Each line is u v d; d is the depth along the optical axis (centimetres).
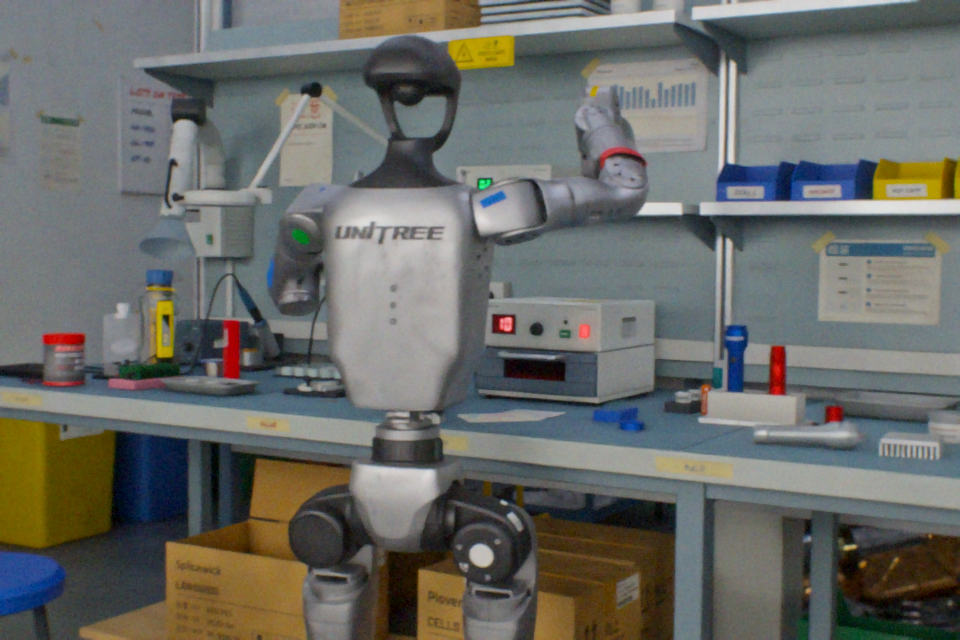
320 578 174.1
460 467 168.2
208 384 223.2
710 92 239.6
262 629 255.1
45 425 429.9
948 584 334.0
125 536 452.6
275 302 184.6
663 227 245.4
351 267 161.7
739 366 194.6
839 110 227.3
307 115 287.9
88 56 501.6
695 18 215.1
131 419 218.9
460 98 267.5
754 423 191.0
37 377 248.5
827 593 228.4
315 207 166.1
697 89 240.6
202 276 303.5
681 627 173.0
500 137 262.9
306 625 173.9
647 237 247.1
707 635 173.8
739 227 235.5
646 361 229.9
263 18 306.1
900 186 205.6
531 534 166.4
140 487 475.3
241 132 298.2
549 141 257.2
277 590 253.0
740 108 236.7
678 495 172.5
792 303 233.1
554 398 217.4
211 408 209.5
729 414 193.6
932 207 202.0
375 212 160.4
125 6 517.2
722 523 288.6
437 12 243.8
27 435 431.2
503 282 262.6
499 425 189.6
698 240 241.9
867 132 225.1
